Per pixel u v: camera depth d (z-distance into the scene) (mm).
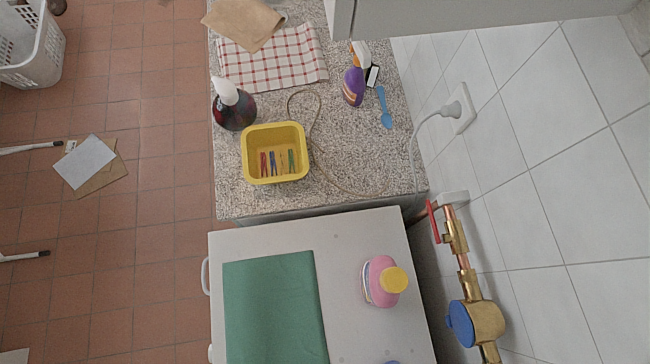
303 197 897
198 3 2253
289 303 836
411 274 877
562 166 454
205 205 1783
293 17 1106
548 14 326
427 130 887
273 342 796
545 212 498
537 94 482
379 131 973
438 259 929
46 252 1646
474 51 624
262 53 1045
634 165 358
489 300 640
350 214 926
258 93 1002
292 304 837
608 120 380
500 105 569
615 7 331
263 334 790
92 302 1602
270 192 898
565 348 494
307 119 978
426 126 890
